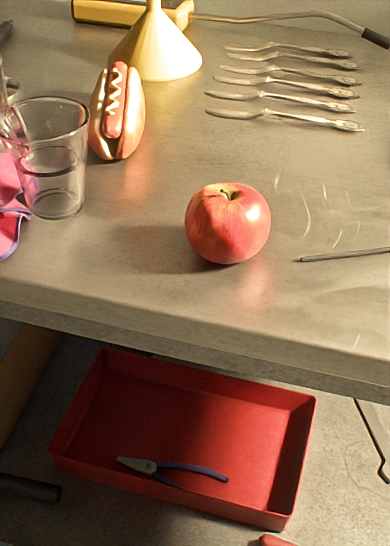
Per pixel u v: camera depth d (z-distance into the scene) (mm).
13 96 774
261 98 781
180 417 1191
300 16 870
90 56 865
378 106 772
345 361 497
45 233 589
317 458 1133
